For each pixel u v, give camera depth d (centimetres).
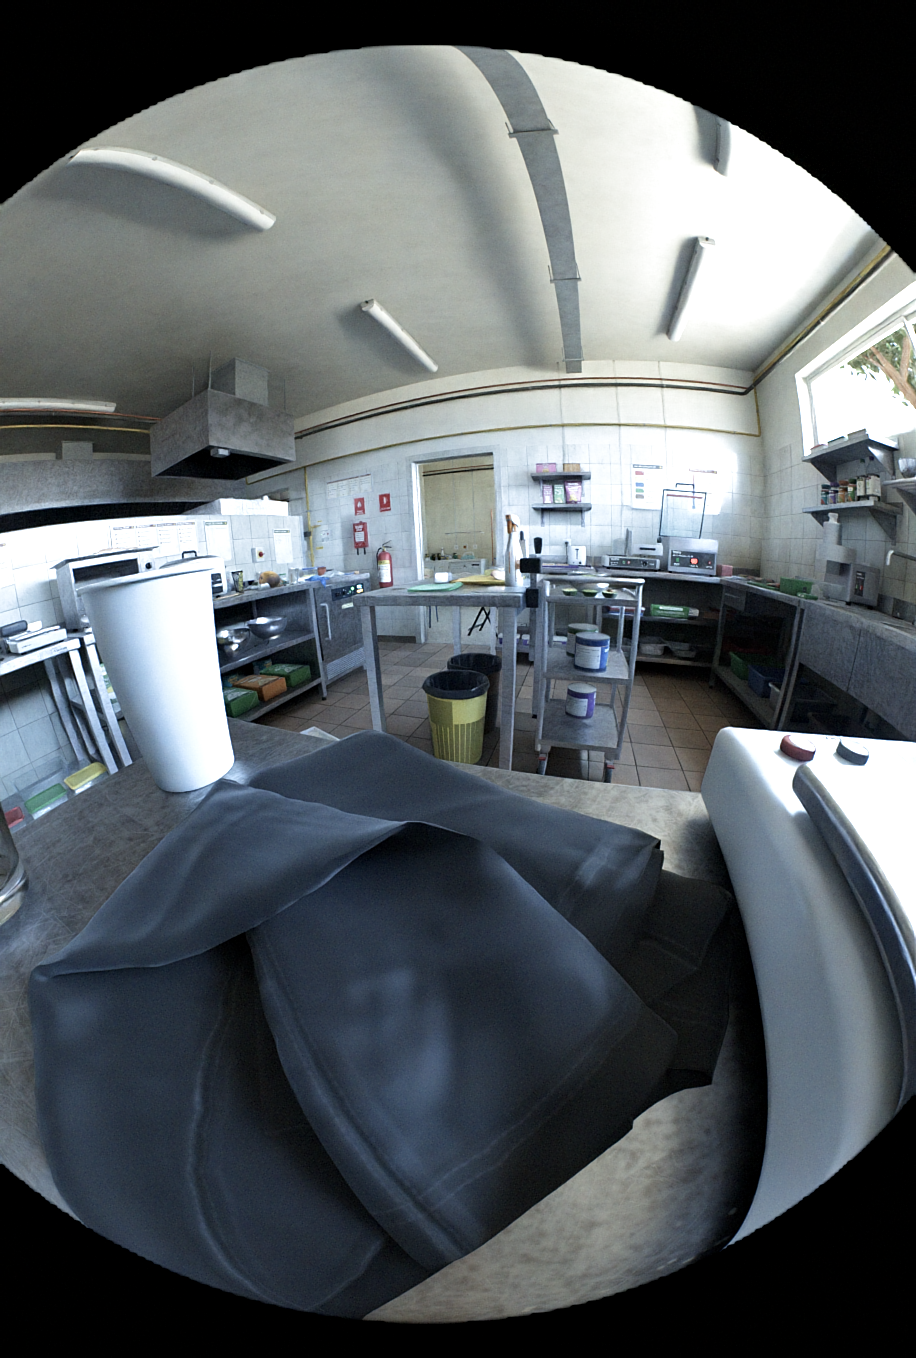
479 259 136.9
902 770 6.4
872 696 74.7
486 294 173.9
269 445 280.7
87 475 251.4
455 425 329.9
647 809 17.2
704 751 172.0
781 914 6.7
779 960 5.9
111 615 15.5
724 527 264.6
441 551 743.1
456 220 103.4
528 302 179.5
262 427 268.1
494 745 201.2
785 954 5.8
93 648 118.4
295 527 317.5
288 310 174.9
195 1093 5.4
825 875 5.9
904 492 66.3
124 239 61.2
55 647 101.2
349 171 64.1
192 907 10.6
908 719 55.3
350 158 55.6
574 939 9.4
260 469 332.0
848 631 89.2
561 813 15.7
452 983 8.8
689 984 8.0
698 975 8.2
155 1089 5.1
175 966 9.4
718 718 205.5
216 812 14.7
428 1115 5.2
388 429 356.2
